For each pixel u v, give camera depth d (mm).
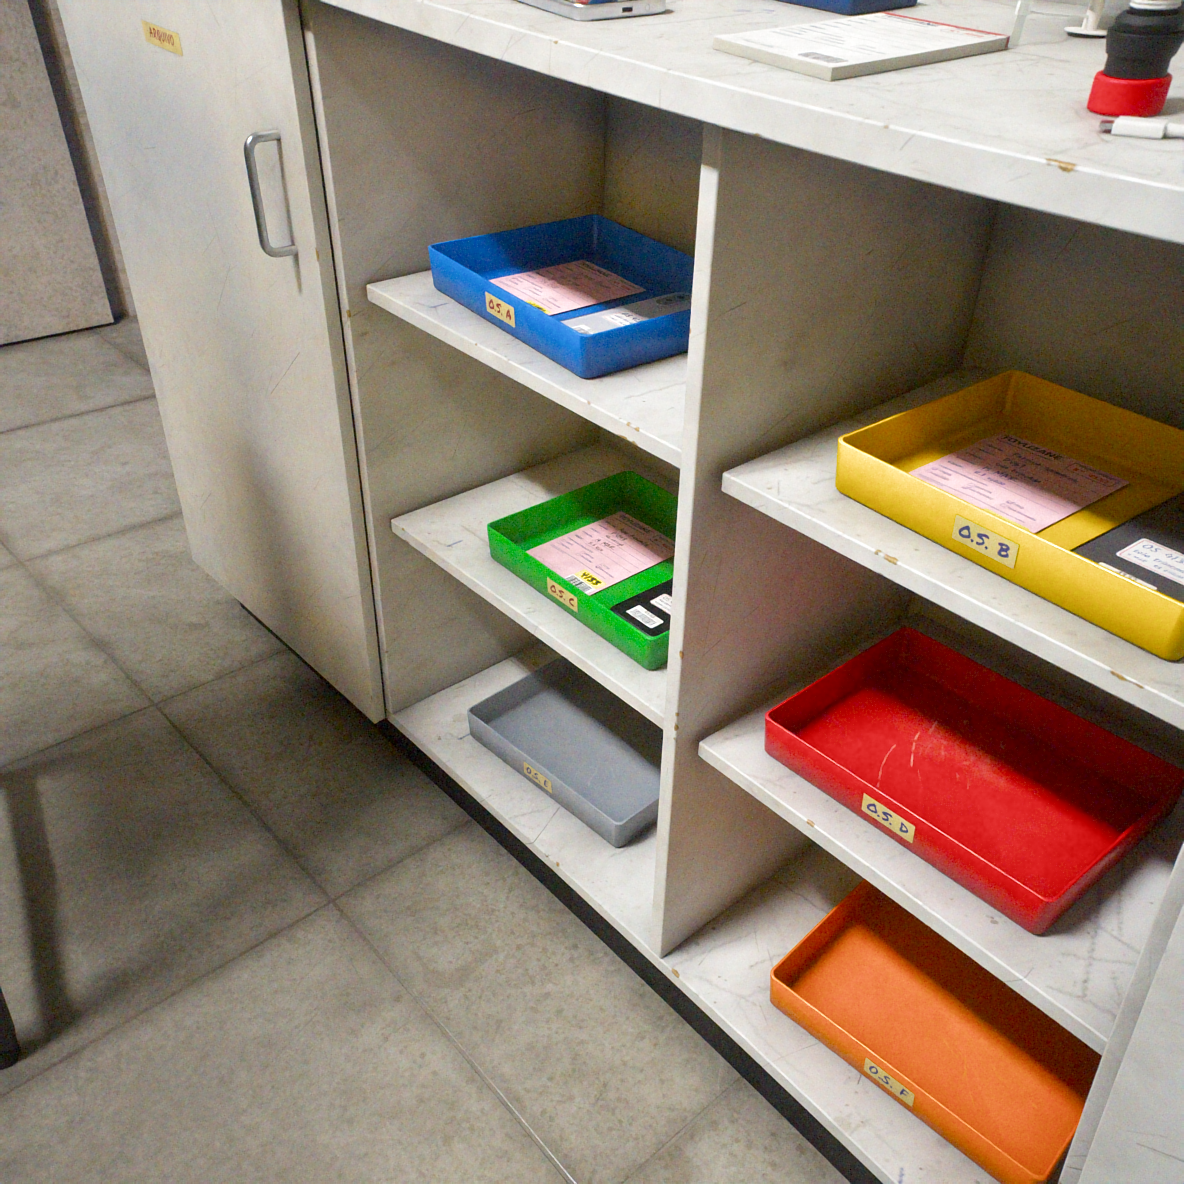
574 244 1230
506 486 1370
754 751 1003
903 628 1090
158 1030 1208
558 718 1442
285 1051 1189
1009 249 978
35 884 1358
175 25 1165
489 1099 1151
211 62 1139
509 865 1389
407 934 1305
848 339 913
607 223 1220
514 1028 1213
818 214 824
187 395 1508
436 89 1124
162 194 1334
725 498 896
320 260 1130
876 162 624
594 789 1342
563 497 1278
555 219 1281
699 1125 1136
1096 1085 784
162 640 1729
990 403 927
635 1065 1184
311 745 1552
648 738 1417
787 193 793
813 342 885
